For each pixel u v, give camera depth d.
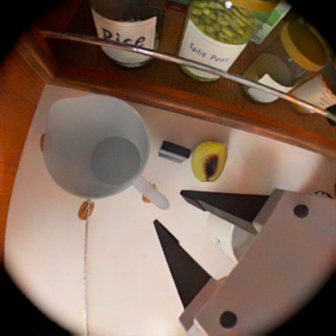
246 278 0.059
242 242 0.248
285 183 0.288
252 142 0.287
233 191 0.271
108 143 0.250
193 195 0.156
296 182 0.293
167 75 0.264
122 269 0.231
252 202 0.108
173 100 0.223
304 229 0.059
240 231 0.249
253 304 0.051
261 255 0.063
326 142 0.261
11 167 0.209
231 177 0.273
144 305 0.229
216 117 0.233
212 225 0.225
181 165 0.263
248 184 0.277
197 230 0.255
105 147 0.249
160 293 0.235
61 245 0.222
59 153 0.237
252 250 0.066
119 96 0.223
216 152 0.237
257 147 0.288
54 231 0.223
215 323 0.053
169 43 0.272
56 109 0.244
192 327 0.069
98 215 0.236
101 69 0.249
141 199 0.248
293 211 0.065
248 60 0.293
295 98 0.194
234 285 0.060
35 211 0.222
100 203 0.238
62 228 0.225
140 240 0.240
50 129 0.239
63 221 0.227
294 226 0.062
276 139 0.258
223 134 0.281
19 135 0.214
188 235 0.252
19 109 0.202
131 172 0.250
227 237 0.181
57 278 0.215
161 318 0.230
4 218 0.205
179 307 0.236
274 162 0.290
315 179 0.301
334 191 0.305
